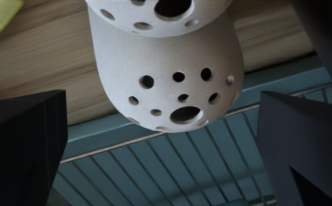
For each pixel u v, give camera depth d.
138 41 0.337
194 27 0.299
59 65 0.449
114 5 0.284
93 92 0.477
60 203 0.588
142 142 0.532
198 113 0.384
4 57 0.435
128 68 0.337
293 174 0.091
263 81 0.469
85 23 0.422
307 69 0.464
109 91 0.354
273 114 0.099
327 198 0.087
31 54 0.437
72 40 0.432
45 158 0.096
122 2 0.280
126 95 0.342
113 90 0.349
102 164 0.548
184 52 0.331
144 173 0.569
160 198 0.608
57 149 0.103
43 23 0.416
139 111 0.344
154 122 0.349
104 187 0.578
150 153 0.546
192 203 0.610
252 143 0.558
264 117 0.104
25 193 0.087
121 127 0.481
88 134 0.484
